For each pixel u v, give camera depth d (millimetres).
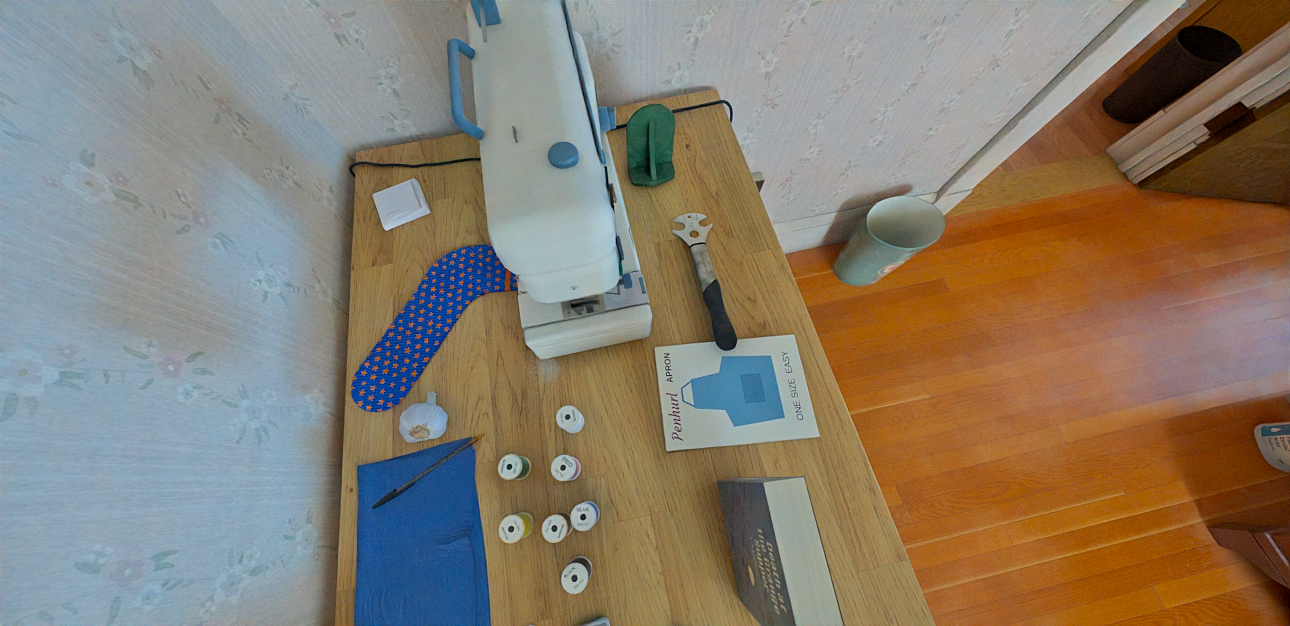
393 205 653
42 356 292
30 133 310
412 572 474
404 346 575
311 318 564
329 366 579
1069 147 1626
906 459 1209
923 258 1455
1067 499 1162
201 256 425
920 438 1230
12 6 315
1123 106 1633
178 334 386
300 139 619
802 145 983
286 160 580
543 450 524
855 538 480
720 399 538
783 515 305
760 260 619
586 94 375
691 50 699
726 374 550
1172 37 1486
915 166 1169
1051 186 1552
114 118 370
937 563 1110
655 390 549
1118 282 1406
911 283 1420
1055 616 1062
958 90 924
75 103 343
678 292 602
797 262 1459
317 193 632
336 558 520
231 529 397
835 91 850
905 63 822
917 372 1304
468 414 542
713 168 685
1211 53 1496
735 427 525
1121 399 1261
